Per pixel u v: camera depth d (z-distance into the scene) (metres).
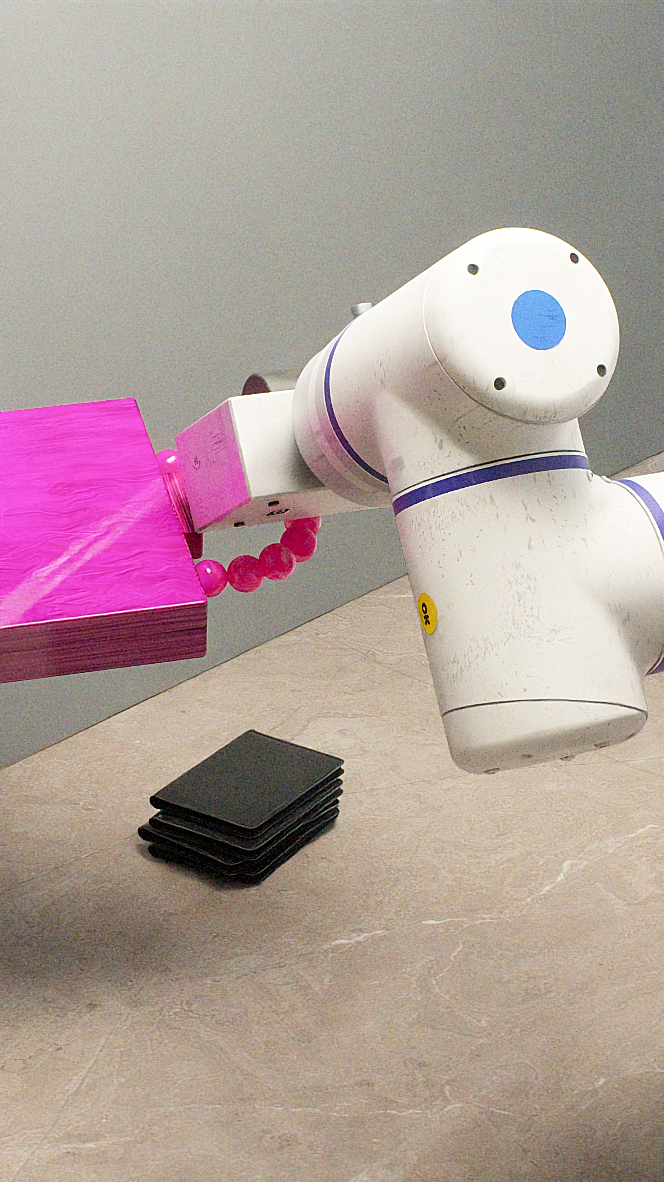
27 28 1.776
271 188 1.999
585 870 1.853
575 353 1.394
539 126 2.224
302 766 1.888
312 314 2.075
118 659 1.575
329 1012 1.697
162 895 1.814
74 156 1.840
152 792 1.934
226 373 2.020
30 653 1.557
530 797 1.939
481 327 1.376
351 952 1.758
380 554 2.226
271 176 1.996
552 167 2.254
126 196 1.888
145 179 1.898
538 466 1.409
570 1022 1.693
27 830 1.884
